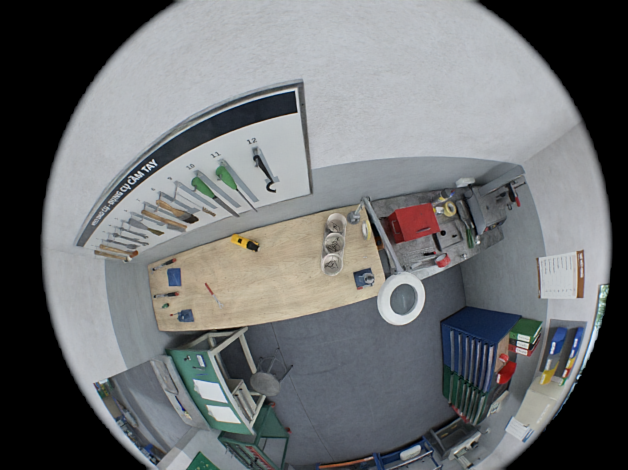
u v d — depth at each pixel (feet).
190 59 0.313
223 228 2.941
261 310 3.192
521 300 2.961
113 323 1.413
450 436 3.851
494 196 3.404
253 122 0.981
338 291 3.310
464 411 3.063
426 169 2.533
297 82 0.747
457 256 3.511
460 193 3.808
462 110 1.066
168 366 2.478
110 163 0.480
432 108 1.115
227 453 2.053
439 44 0.397
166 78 0.325
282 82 0.745
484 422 2.587
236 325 3.109
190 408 2.260
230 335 4.537
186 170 1.137
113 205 0.821
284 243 3.422
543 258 2.092
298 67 0.666
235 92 0.706
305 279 3.326
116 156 0.491
